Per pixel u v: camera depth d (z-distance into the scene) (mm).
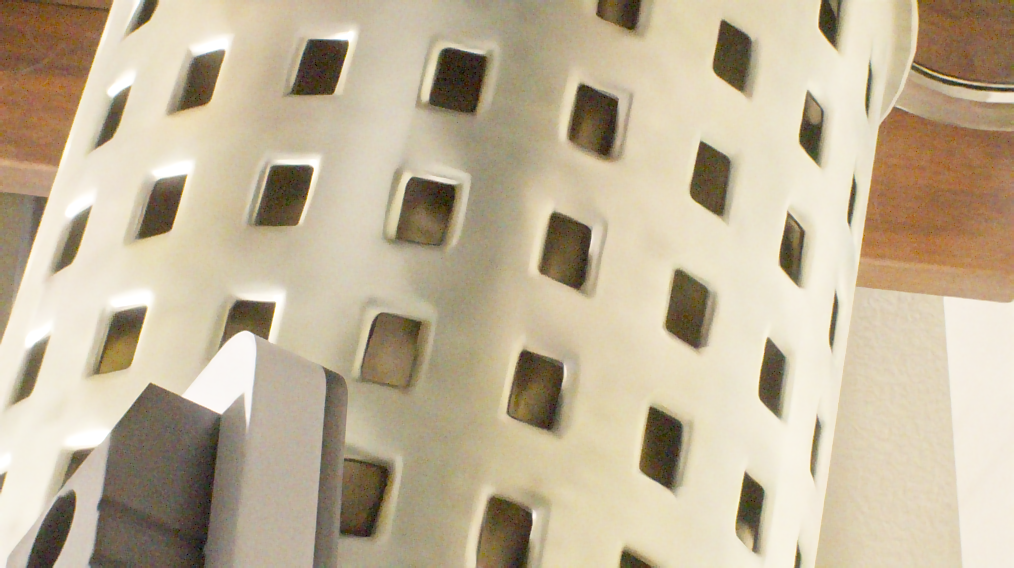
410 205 195
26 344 201
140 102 206
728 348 197
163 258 194
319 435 161
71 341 195
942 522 897
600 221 194
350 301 187
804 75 213
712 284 198
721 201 207
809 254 210
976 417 894
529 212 192
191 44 206
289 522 155
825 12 227
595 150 201
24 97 798
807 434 206
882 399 916
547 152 195
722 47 212
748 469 197
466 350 186
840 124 218
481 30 199
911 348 928
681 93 202
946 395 922
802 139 219
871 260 830
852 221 223
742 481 196
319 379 164
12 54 804
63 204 209
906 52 239
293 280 188
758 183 205
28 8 813
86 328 194
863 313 931
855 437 907
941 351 930
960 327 920
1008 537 851
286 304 187
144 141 203
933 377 924
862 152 223
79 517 155
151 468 157
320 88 202
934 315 936
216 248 192
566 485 184
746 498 203
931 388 922
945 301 938
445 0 200
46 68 804
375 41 199
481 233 190
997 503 865
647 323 192
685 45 204
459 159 193
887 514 895
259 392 160
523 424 184
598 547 183
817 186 212
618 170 196
